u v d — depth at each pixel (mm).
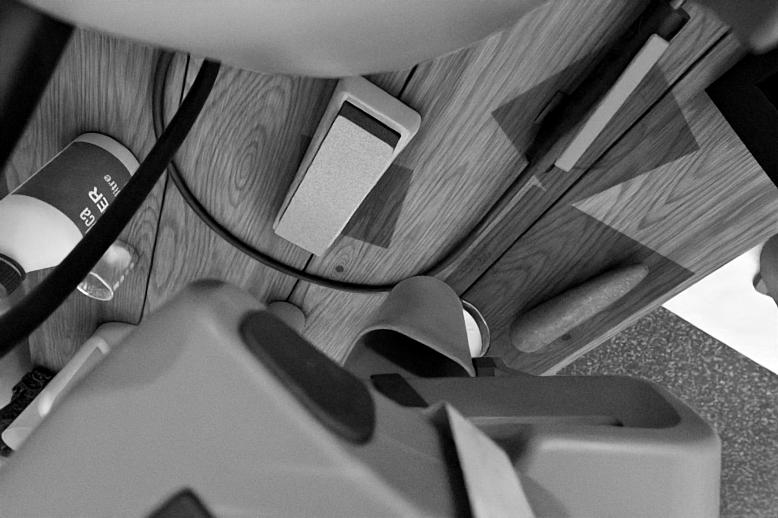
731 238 447
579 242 481
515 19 101
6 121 84
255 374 83
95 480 86
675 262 476
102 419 87
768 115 316
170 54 417
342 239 540
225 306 92
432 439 101
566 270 509
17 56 82
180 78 441
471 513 83
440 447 99
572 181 437
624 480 142
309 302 629
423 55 104
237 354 83
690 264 475
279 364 87
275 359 87
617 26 347
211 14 65
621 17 343
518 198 460
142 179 208
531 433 145
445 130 426
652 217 447
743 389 1911
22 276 425
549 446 141
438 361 315
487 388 199
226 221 555
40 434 91
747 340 776
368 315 625
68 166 461
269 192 513
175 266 629
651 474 142
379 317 247
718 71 355
